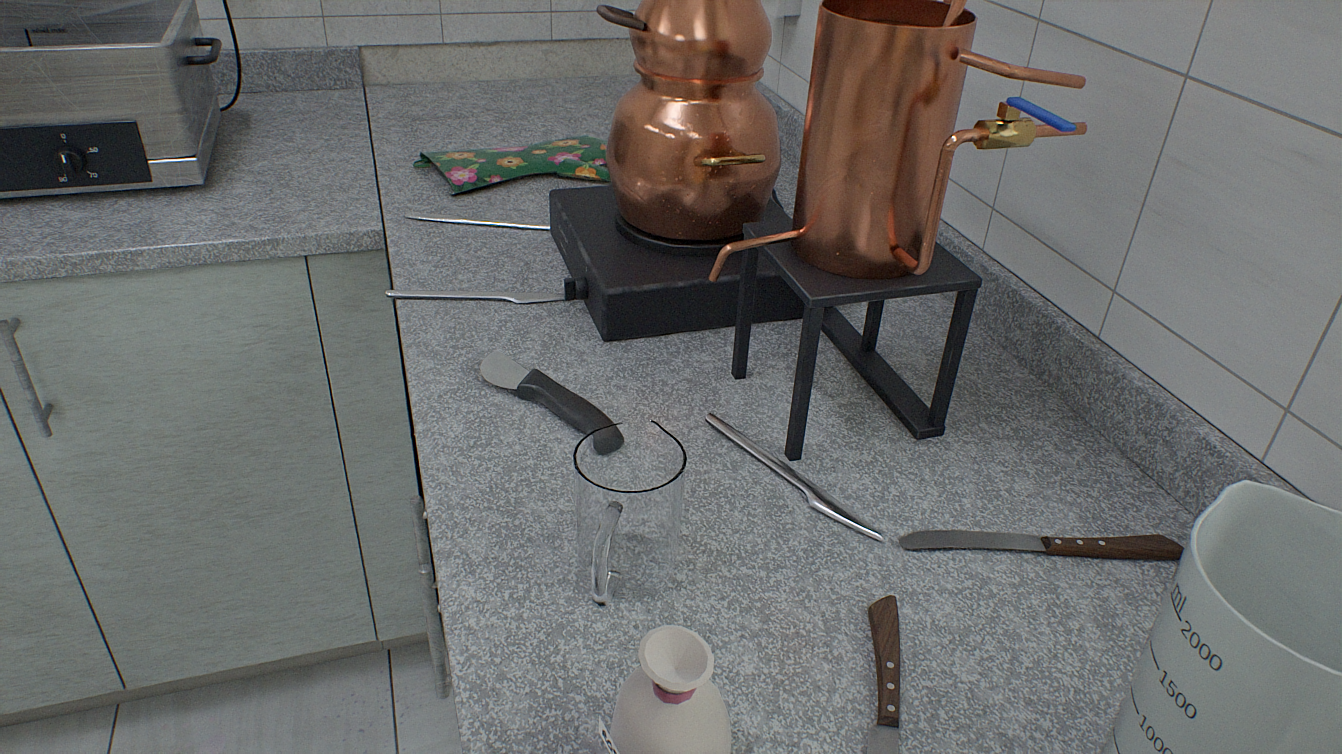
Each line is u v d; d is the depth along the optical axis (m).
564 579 0.699
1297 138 0.684
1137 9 0.808
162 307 1.193
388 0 1.638
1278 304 0.716
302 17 1.610
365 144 1.445
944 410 0.858
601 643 0.650
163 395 1.257
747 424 0.876
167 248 1.126
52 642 1.412
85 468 1.278
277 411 1.322
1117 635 0.679
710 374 0.945
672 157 0.962
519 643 0.646
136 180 1.219
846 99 0.704
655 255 1.024
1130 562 0.745
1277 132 0.698
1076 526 0.778
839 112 0.712
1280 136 0.696
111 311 1.176
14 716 1.547
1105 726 0.612
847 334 1.003
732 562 0.723
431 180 1.336
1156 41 0.793
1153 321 0.838
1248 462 0.747
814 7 1.372
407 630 1.625
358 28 1.647
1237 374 0.760
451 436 0.838
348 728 1.587
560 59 1.792
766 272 1.004
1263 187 0.715
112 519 1.332
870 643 0.662
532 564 0.710
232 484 1.363
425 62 1.719
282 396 1.312
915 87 0.686
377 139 1.466
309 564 1.483
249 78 1.617
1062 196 0.928
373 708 1.623
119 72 1.150
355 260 1.240
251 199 1.250
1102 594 0.713
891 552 0.741
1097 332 0.906
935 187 0.688
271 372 1.288
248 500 1.385
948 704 0.621
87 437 1.255
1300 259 0.694
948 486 0.814
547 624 0.662
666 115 0.960
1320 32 0.656
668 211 0.996
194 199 1.241
